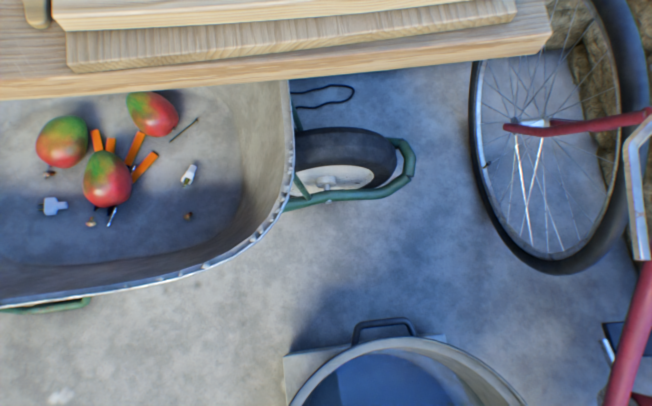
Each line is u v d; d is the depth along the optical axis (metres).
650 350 1.036
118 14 0.456
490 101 1.492
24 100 1.103
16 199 1.058
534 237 1.364
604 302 1.316
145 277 0.773
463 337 1.278
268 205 0.831
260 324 1.280
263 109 0.948
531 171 1.424
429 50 0.510
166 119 1.038
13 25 0.499
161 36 0.479
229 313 1.286
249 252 1.336
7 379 1.236
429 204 1.387
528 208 1.389
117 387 1.230
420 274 1.326
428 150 1.438
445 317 1.293
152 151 1.095
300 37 0.482
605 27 0.791
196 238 1.035
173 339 1.264
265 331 1.275
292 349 1.262
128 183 1.009
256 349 1.261
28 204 1.055
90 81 0.495
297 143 1.039
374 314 1.292
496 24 0.512
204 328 1.274
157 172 1.080
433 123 1.465
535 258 1.107
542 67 1.530
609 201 0.820
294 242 1.347
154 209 1.054
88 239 1.033
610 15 0.780
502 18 0.502
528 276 1.331
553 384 1.251
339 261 1.333
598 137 1.422
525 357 1.268
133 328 1.271
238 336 1.269
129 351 1.255
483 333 1.283
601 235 0.850
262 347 1.263
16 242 1.030
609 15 0.781
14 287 0.836
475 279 1.325
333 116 1.467
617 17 0.772
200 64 0.491
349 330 1.279
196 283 1.308
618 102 0.783
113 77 0.492
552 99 1.497
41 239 1.032
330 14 0.487
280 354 1.258
